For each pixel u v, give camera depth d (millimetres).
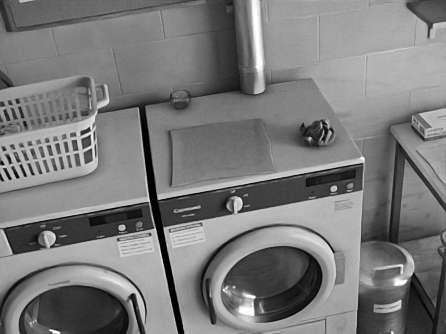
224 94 2434
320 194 2045
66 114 2455
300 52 2474
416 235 3174
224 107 2350
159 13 2287
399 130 2705
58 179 2046
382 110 2700
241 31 2259
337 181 2024
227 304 2235
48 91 2170
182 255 2103
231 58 2438
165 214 1983
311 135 2061
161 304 2219
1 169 1961
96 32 2287
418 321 2924
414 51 2559
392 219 2994
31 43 2269
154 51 2367
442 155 2517
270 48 2442
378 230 3109
